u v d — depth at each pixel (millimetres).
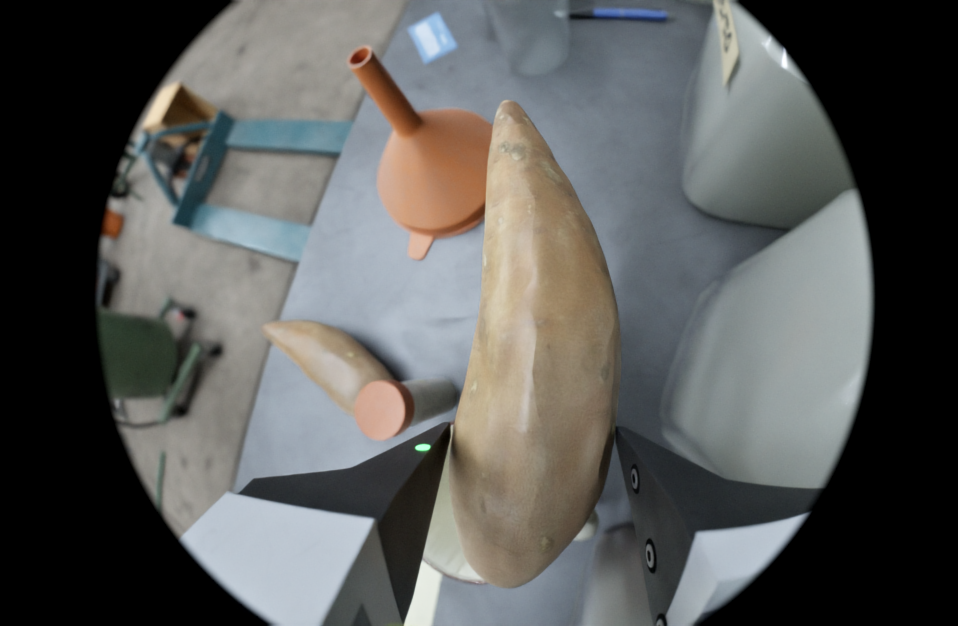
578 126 333
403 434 319
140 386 1223
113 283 1983
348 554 54
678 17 328
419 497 88
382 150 390
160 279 1788
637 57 331
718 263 277
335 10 1840
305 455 342
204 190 1692
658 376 273
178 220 1598
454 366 319
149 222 1946
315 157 1607
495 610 268
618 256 300
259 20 2092
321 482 76
